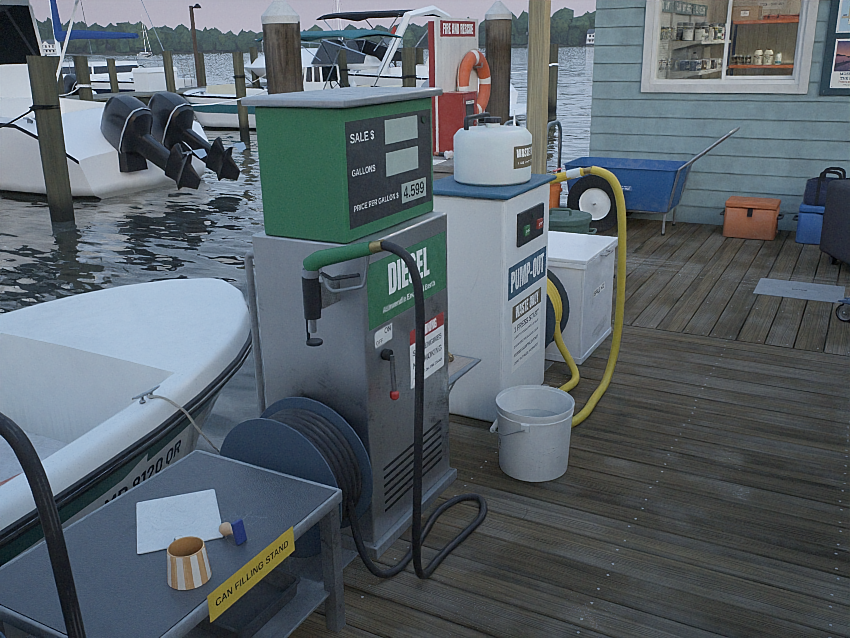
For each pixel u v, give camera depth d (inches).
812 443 129.12
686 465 123.20
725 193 279.08
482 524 109.07
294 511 81.48
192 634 82.06
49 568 73.23
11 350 133.78
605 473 121.53
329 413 97.29
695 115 276.07
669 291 208.90
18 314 141.70
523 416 115.65
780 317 187.79
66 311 141.50
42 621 66.41
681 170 267.82
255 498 83.97
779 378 154.07
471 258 130.44
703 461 124.27
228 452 97.90
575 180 275.63
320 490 85.25
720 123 273.30
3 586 70.88
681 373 157.28
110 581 71.26
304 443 91.39
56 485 92.80
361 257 90.60
